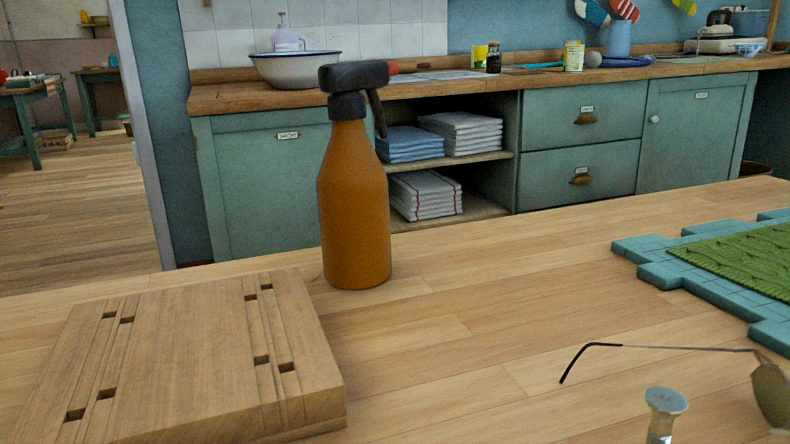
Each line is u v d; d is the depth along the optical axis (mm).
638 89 2077
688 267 512
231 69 2157
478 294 501
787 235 565
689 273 500
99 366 357
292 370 355
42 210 3616
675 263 521
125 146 5698
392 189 2188
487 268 554
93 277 2553
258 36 2163
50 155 5394
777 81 2810
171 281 554
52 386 337
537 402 355
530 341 424
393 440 327
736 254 526
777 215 635
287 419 322
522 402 355
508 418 342
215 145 1633
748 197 738
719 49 2598
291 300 433
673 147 2240
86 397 325
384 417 347
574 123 2028
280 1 2148
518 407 351
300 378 335
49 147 5533
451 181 2099
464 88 1821
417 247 615
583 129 2053
